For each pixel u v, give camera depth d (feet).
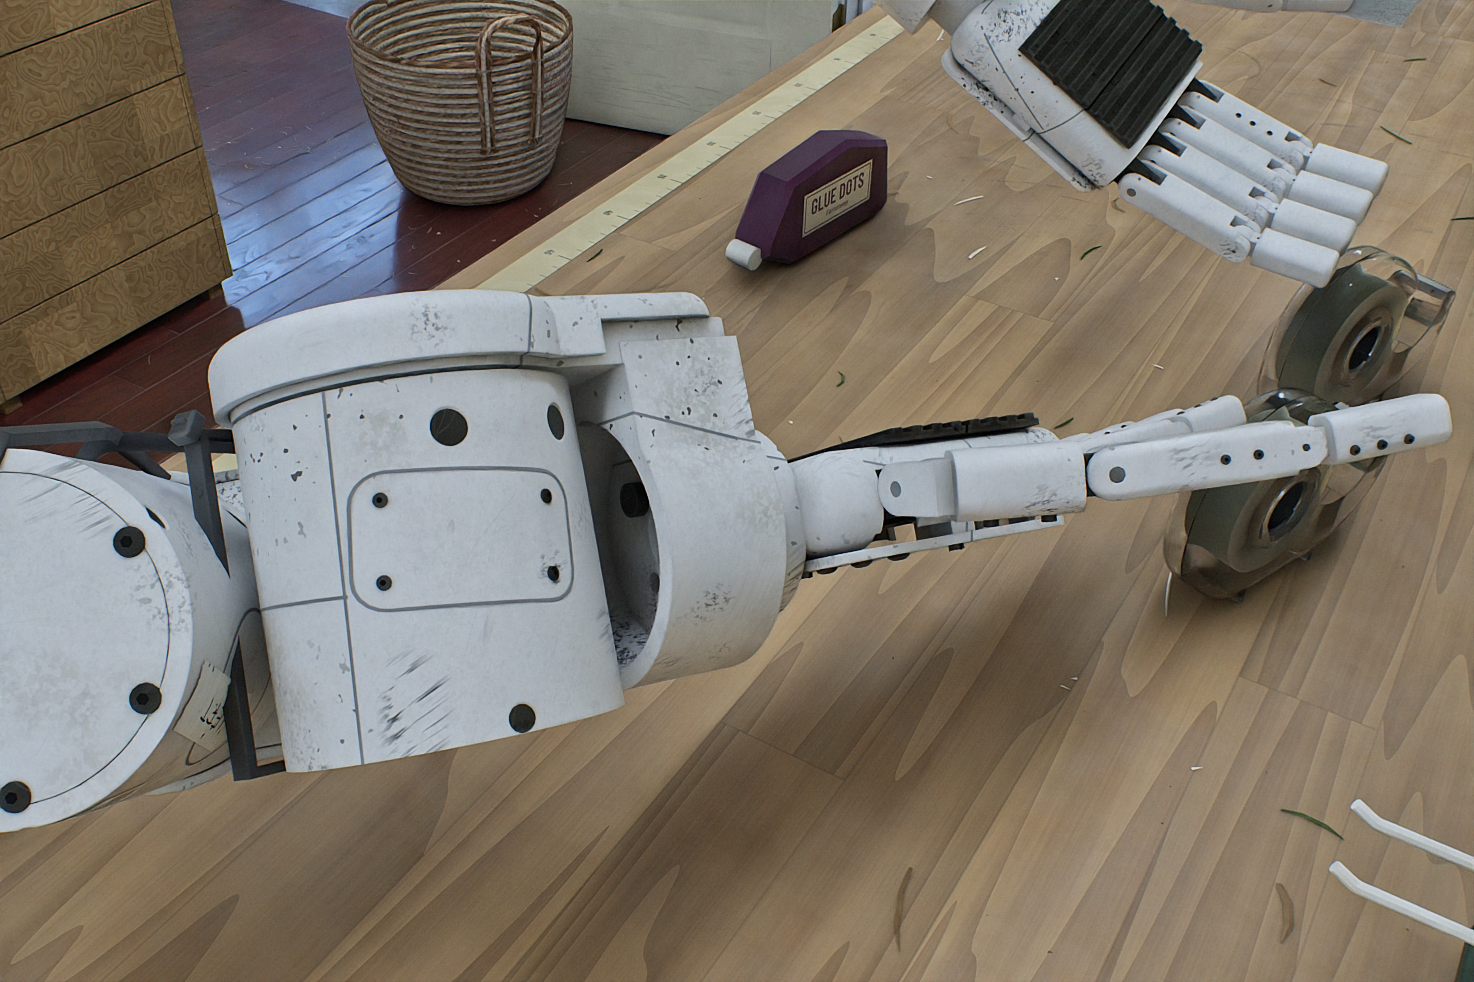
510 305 0.991
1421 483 1.867
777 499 1.109
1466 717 1.543
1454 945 1.318
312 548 0.953
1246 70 2.961
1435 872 1.382
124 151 6.936
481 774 1.458
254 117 9.672
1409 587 1.707
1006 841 1.403
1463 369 2.084
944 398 2.002
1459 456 1.916
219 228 7.613
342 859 1.373
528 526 0.979
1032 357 2.089
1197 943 1.315
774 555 1.104
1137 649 1.616
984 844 1.399
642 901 1.341
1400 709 1.550
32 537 0.935
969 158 2.610
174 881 1.350
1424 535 1.784
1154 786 1.460
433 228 8.486
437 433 0.956
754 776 1.462
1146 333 2.147
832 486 1.137
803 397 1.999
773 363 2.065
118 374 7.224
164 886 1.345
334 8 11.264
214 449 1.165
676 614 1.063
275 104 9.845
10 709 0.926
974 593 1.685
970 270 2.287
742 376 1.132
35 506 0.937
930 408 1.983
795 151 2.244
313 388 0.954
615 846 1.390
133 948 1.292
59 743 0.925
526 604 0.967
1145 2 1.872
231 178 8.954
